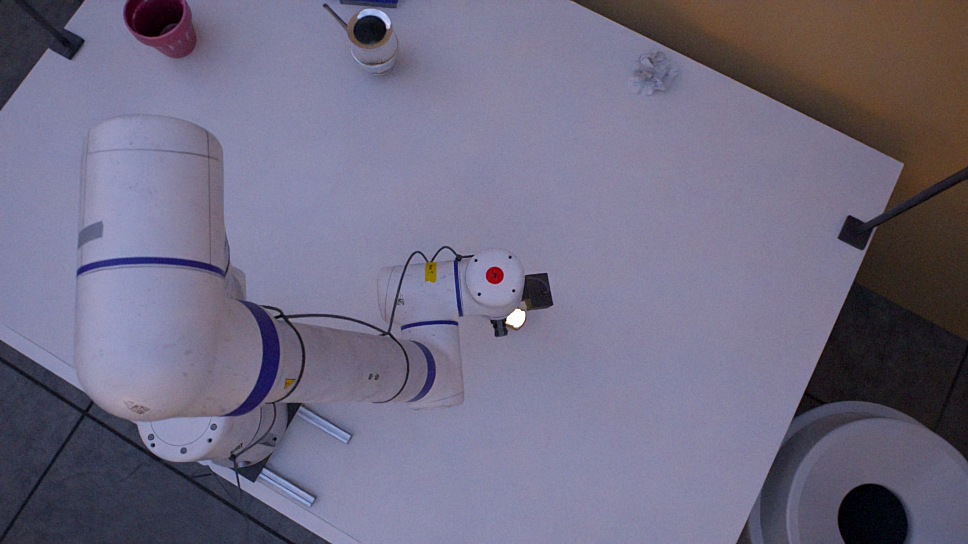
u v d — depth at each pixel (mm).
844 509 2052
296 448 1425
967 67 1343
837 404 1587
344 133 1580
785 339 1474
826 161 1563
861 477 1503
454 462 1419
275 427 1363
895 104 1535
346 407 1444
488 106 1595
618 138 1576
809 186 1550
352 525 1392
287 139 1577
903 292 2274
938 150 1593
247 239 1525
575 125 1584
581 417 1438
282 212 1539
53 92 1605
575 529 1389
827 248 1518
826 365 2321
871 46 1424
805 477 1449
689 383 1453
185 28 1525
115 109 1595
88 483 2240
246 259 1515
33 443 2268
